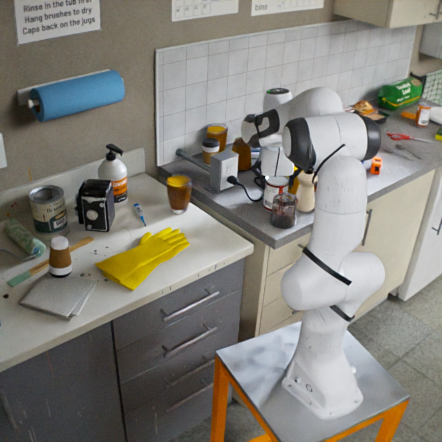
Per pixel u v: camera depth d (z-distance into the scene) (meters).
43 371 1.399
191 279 1.576
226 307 1.812
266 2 2.055
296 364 1.383
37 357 1.362
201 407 2.027
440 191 2.429
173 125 2.048
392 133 2.459
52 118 1.590
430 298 2.886
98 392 1.589
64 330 1.355
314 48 2.350
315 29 2.296
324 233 1.172
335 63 2.494
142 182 1.989
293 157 1.174
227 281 1.746
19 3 1.456
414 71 3.005
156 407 1.829
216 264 1.619
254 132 1.497
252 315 1.969
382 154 2.276
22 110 1.630
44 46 1.575
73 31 1.611
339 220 1.144
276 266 1.873
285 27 2.188
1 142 1.628
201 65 1.995
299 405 1.369
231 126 2.250
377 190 2.016
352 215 1.139
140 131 1.973
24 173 1.740
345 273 1.222
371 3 2.158
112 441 1.758
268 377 1.445
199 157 2.170
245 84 2.187
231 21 1.994
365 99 2.792
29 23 1.506
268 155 1.720
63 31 1.589
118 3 1.663
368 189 2.017
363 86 2.727
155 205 1.862
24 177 1.747
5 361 1.260
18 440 1.457
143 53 1.818
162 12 1.785
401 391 1.410
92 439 1.680
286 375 1.430
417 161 2.241
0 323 1.341
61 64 1.642
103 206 1.664
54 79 1.651
